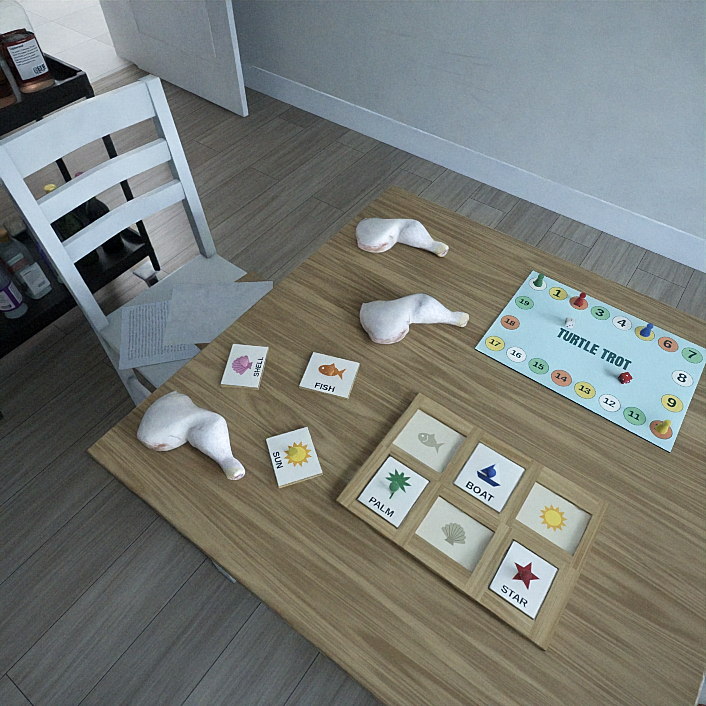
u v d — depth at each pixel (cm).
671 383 93.8
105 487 159.2
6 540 149.3
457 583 72.2
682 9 169.9
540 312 103.7
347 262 111.9
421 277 109.5
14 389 179.9
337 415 89.2
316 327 100.9
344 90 270.4
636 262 223.0
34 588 141.7
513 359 96.5
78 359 187.9
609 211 226.9
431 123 252.6
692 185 202.0
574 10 187.7
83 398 178.1
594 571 74.5
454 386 93.1
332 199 245.9
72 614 138.0
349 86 267.0
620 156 210.8
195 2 255.0
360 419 88.8
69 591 141.4
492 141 239.8
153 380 128.4
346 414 89.3
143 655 132.6
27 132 104.4
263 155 266.7
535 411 90.3
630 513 79.6
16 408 175.4
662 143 198.7
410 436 86.4
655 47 180.7
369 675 66.4
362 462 84.0
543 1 191.7
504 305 105.1
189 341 135.0
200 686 128.8
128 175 125.8
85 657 132.2
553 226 236.5
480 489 80.3
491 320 102.6
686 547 76.7
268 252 223.3
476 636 69.3
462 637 69.2
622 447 86.4
